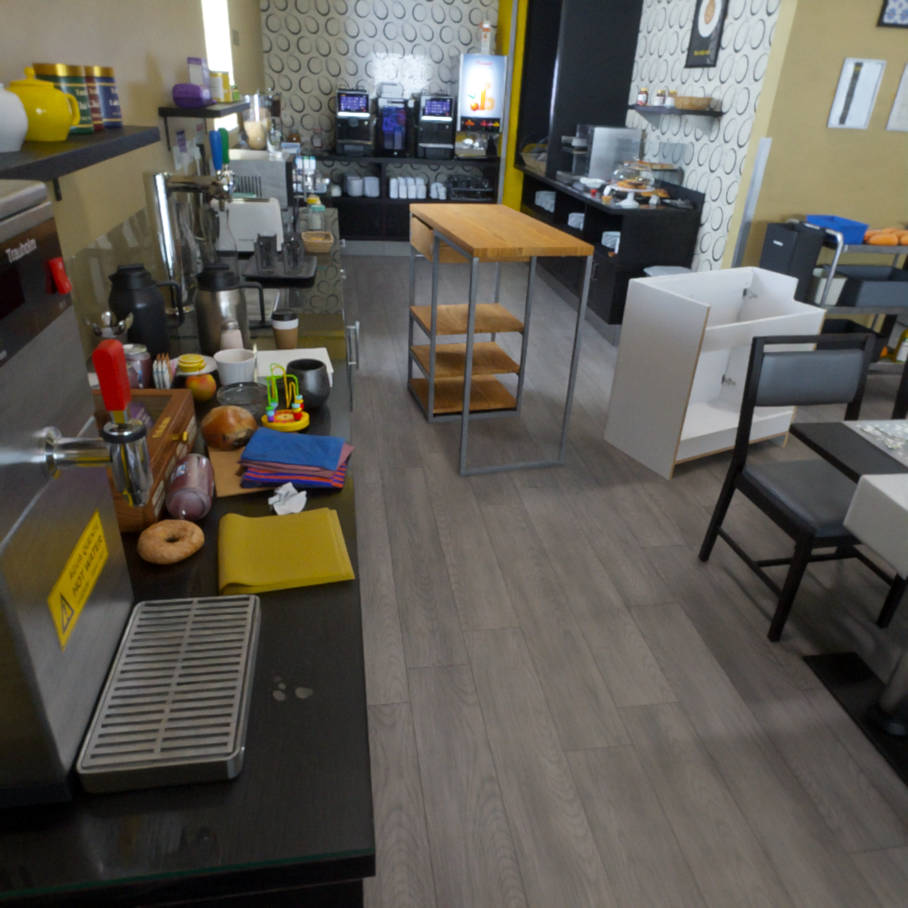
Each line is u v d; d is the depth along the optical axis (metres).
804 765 1.797
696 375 3.567
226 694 0.726
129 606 0.830
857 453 1.733
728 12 4.031
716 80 4.178
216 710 0.707
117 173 1.927
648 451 3.180
